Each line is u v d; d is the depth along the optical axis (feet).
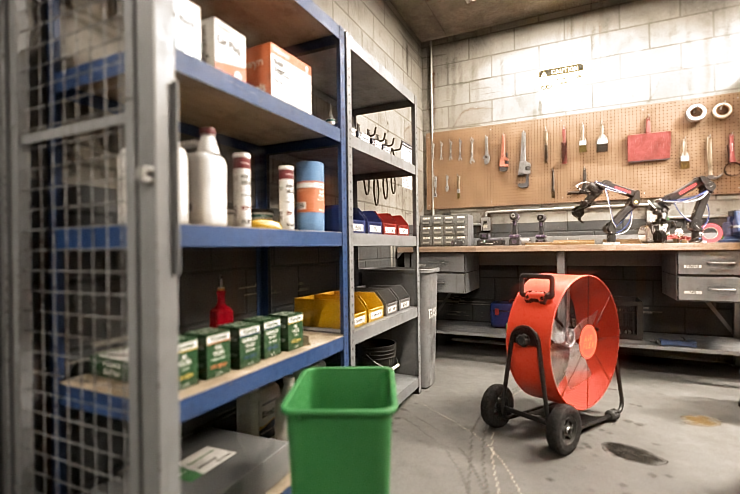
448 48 13.498
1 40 3.633
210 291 5.752
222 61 4.340
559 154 12.072
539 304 6.627
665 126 10.998
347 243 6.088
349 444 3.498
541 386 6.256
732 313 10.490
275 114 5.084
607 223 10.713
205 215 4.020
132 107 2.976
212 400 3.778
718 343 9.762
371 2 10.475
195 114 5.042
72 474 4.156
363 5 10.072
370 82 7.839
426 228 12.722
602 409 7.712
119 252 4.613
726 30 10.512
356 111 9.345
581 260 11.709
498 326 11.942
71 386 3.872
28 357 3.666
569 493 5.118
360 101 8.847
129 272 2.999
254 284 6.539
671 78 10.998
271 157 6.893
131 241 2.988
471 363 10.867
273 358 4.740
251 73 5.143
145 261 2.871
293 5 5.325
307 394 4.574
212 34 4.252
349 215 6.089
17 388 3.624
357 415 3.435
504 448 6.279
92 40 4.384
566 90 12.046
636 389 8.748
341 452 3.502
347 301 6.003
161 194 2.862
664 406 7.812
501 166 12.593
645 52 11.238
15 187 3.621
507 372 6.741
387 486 3.542
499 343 12.875
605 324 7.654
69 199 4.165
